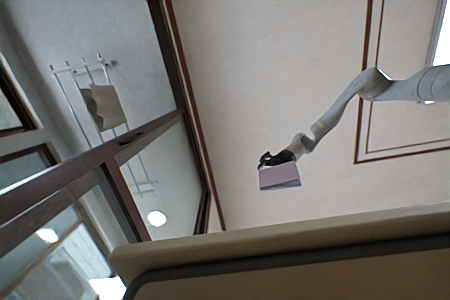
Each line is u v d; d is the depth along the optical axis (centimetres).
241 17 161.3
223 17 161.5
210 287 37.8
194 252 34.1
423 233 31.4
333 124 68.5
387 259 33.9
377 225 31.0
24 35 169.5
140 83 183.7
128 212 60.9
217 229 211.3
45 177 36.6
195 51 172.0
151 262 35.3
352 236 31.9
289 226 33.8
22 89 173.9
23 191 32.5
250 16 160.9
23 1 159.7
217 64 175.9
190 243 34.6
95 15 162.6
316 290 37.6
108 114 149.7
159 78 181.6
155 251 34.6
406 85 47.4
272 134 201.4
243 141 205.1
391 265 34.5
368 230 31.3
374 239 32.1
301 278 36.3
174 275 33.5
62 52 174.3
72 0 158.8
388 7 156.8
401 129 196.8
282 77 179.3
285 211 241.0
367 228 31.2
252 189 229.0
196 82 182.4
